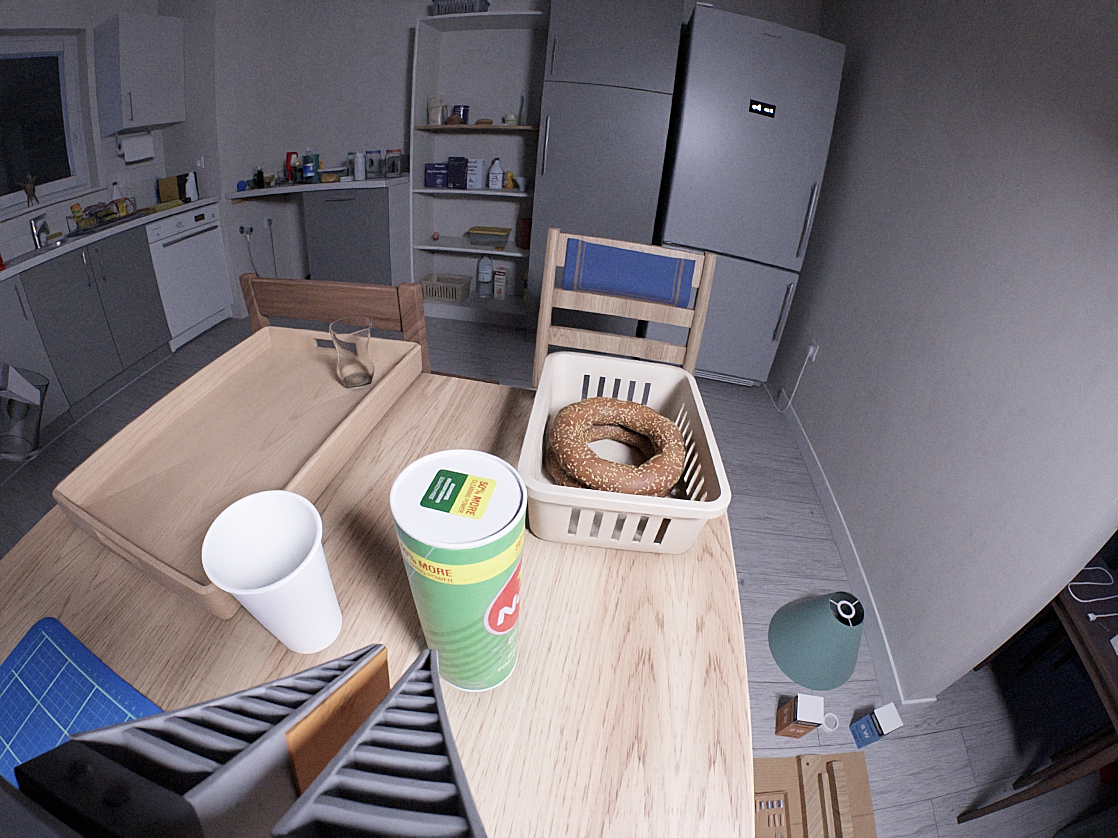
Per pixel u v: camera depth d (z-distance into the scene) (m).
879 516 1.165
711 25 1.316
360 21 1.956
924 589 0.866
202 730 0.051
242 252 2.441
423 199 2.453
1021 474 0.618
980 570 0.684
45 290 1.135
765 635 1.082
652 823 0.203
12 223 1.076
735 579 0.382
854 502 1.335
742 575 1.269
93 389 1.521
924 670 0.761
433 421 0.552
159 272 1.832
